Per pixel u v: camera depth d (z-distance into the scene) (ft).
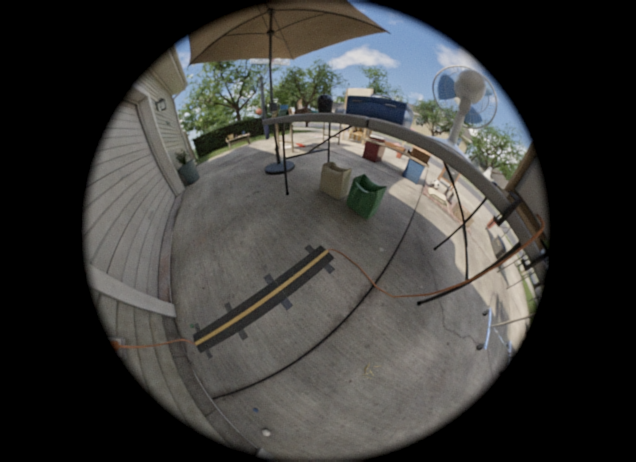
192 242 2.531
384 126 0.781
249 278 2.125
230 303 1.745
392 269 2.308
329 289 2.081
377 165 6.436
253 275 2.174
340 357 1.279
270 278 2.163
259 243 2.666
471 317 0.996
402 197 4.206
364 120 0.878
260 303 1.811
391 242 2.771
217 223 3.036
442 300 1.646
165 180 3.276
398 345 1.274
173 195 4.120
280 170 4.848
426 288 1.928
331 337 1.525
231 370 0.868
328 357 1.288
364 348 1.352
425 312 1.582
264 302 1.833
